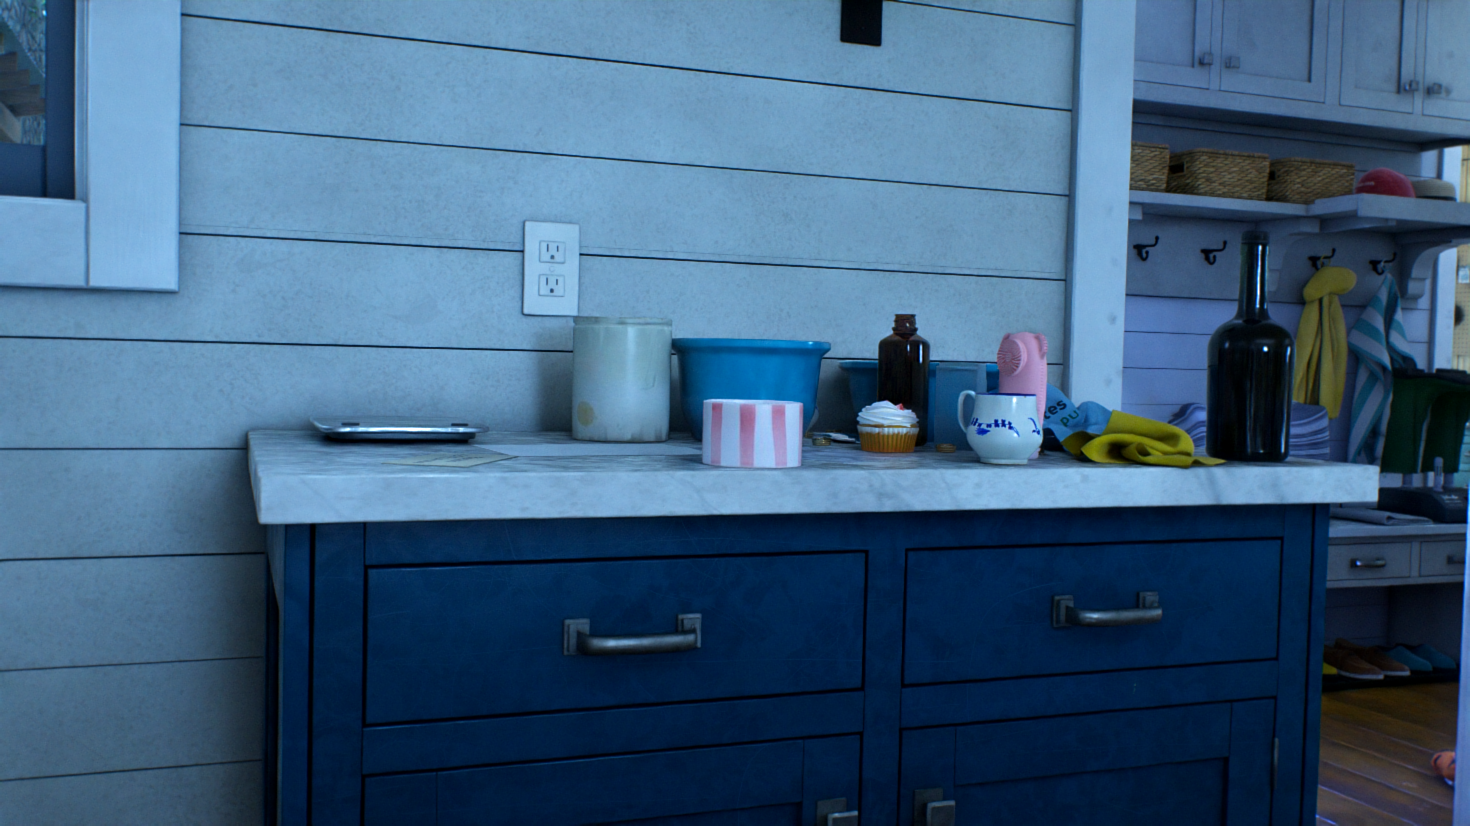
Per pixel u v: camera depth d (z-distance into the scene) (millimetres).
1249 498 1318
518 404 1621
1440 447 4578
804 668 1184
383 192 1552
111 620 1469
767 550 1166
